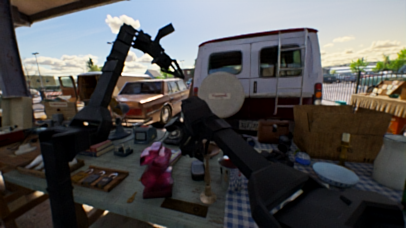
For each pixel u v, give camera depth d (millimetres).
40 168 744
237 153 223
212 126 278
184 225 447
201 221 452
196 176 626
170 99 4223
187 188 591
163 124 3947
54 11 5650
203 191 563
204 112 316
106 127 316
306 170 680
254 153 228
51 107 1148
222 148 251
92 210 1395
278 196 164
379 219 125
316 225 121
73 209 288
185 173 688
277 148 901
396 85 2782
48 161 266
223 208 494
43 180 684
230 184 555
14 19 2294
